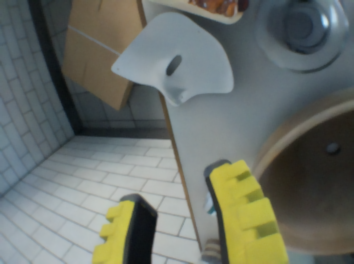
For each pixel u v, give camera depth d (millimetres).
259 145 335
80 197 1071
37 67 1481
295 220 287
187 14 268
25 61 1366
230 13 199
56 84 1682
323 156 287
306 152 296
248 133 331
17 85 1321
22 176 1362
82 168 1345
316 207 291
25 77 1383
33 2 1331
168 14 247
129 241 77
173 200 945
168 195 980
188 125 368
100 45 1289
